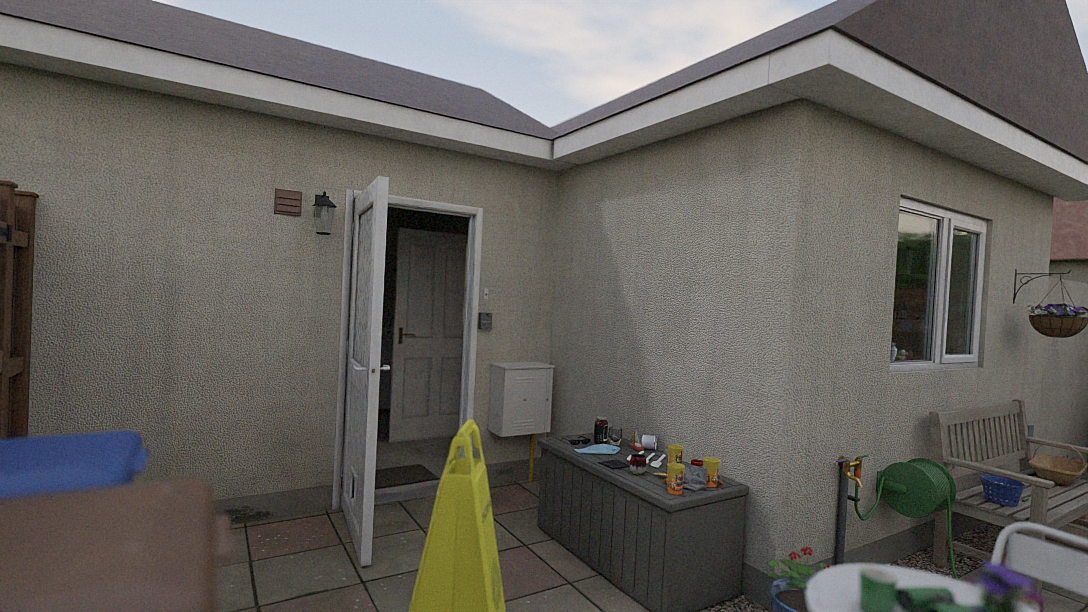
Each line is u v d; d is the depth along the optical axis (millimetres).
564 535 3116
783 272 2603
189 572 788
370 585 2639
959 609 1259
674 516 2431
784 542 2621
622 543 2688
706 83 2712
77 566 771
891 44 2376
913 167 3117
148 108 2923
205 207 3078
